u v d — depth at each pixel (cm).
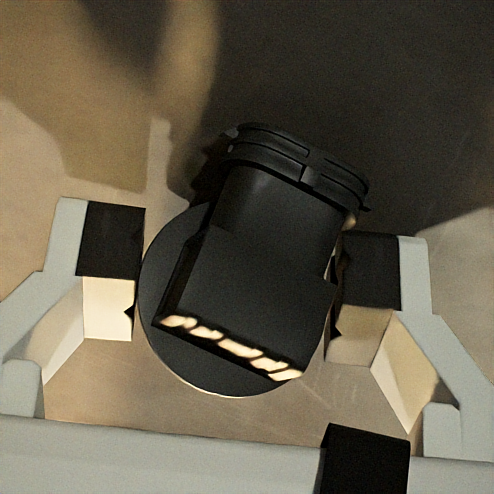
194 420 24.2
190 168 18.6
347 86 16.9
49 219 20.2
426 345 16.7
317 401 22.9
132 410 24.3
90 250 17.1
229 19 16.3
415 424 16.2
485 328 20.4
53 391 24.3
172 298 16.6
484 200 18.1
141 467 13.9
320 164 16.8
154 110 17.9
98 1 16.5
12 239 20.8
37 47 17.3
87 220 17.5
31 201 19.9
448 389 16.2
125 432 14.4
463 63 16.2
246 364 16.9
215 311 15.9
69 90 17.9
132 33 16.8
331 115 17.3
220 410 23.7
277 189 16.7
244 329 16.0
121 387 23.7
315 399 22.9
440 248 19.1
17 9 16.8
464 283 19.6
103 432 14.3
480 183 17.8
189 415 24.1
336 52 16.4
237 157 16.7
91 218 17.5
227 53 16.8
